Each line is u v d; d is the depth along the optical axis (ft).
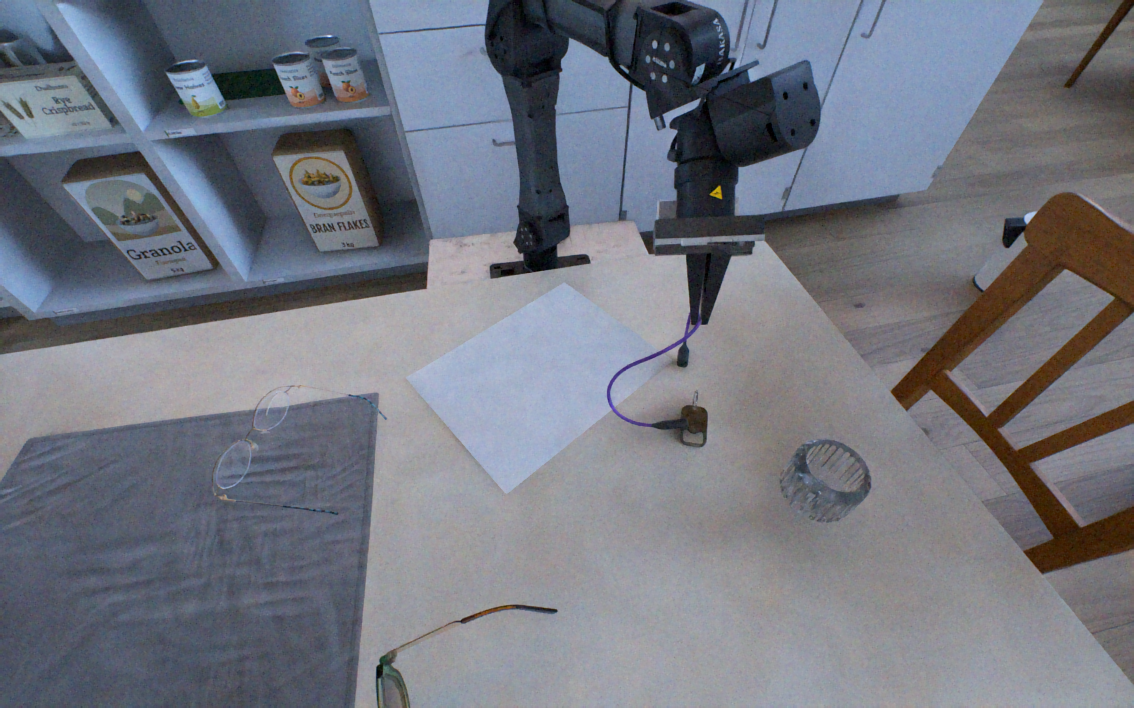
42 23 4.616
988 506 4.132
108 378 2.052
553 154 2.242
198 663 1.359
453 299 2.340
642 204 5.986
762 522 1.596
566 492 1.678
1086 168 7.758
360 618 1.427
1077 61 10.783
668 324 2.204
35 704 1.303
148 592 1.485
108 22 4.119
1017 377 5.031
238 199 5.839
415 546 1.565
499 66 1.931
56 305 5.445
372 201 5.694
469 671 1.337
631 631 1.394
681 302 2.298
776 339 2.131
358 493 1.686
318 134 5.233
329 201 5.456
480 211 5.570
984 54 5.467
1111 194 7.252
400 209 6.612
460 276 2.886
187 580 1.506
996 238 6.592
